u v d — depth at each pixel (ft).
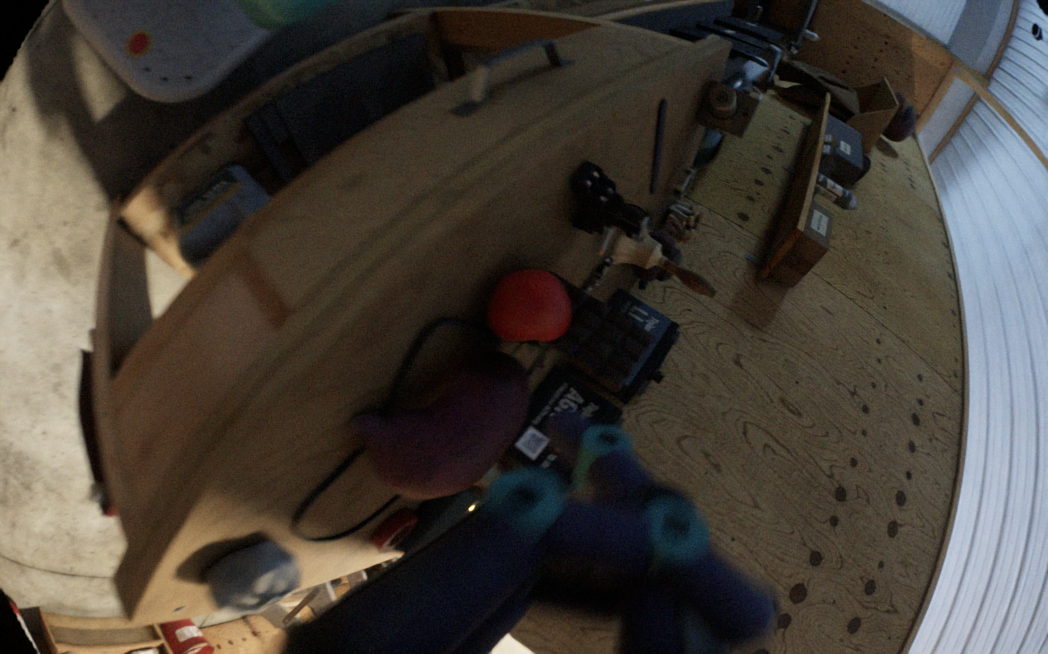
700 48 1.077
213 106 1.472
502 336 0.776
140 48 0.546
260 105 1.398
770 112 4.229
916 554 1.443
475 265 0.700
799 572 1.596
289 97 1.459
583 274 1.368
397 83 1.997
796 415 2.103
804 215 2.112
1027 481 1.944
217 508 0.389
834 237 2.918
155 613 0.273
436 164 0.684
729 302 2.558
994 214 4.827
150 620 0.258
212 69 0.979
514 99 0.821
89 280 1.164
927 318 2.420
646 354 1.943
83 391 0.568
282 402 0.441
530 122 0.754
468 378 0.764
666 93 0.951
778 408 2.139
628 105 0.803
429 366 0.779
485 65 0.733
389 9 2.030
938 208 3.379
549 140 0.688
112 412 0.474
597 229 0.961
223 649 3.383
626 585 0.170
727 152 3.561
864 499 1.750
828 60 5.418
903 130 3.608
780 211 3.074
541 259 0.954
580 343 0.919
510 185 0.630
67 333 1.068
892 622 1.229
